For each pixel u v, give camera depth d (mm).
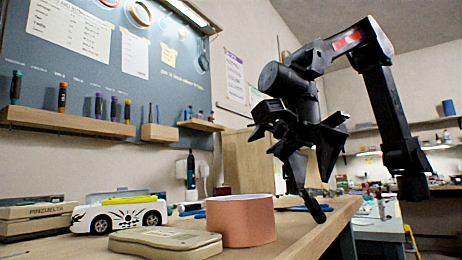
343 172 3711
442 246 3001
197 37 1199
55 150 623
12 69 561
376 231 830
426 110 3296
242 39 1676
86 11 735
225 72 1409
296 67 468
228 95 1392
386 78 609
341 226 464
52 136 622
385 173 3430
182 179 943
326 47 519
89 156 691
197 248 239
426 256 2853
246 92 1594
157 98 916
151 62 920
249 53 1736
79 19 713
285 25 2664
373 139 3570
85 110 685
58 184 616
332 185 3344
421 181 581
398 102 609
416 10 2589
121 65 807
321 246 333
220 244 263
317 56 482
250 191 1094
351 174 3651
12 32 572
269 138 1085
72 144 659
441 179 2919
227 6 1567
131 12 843
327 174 379
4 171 534
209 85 1218
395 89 616
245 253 257
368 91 640
